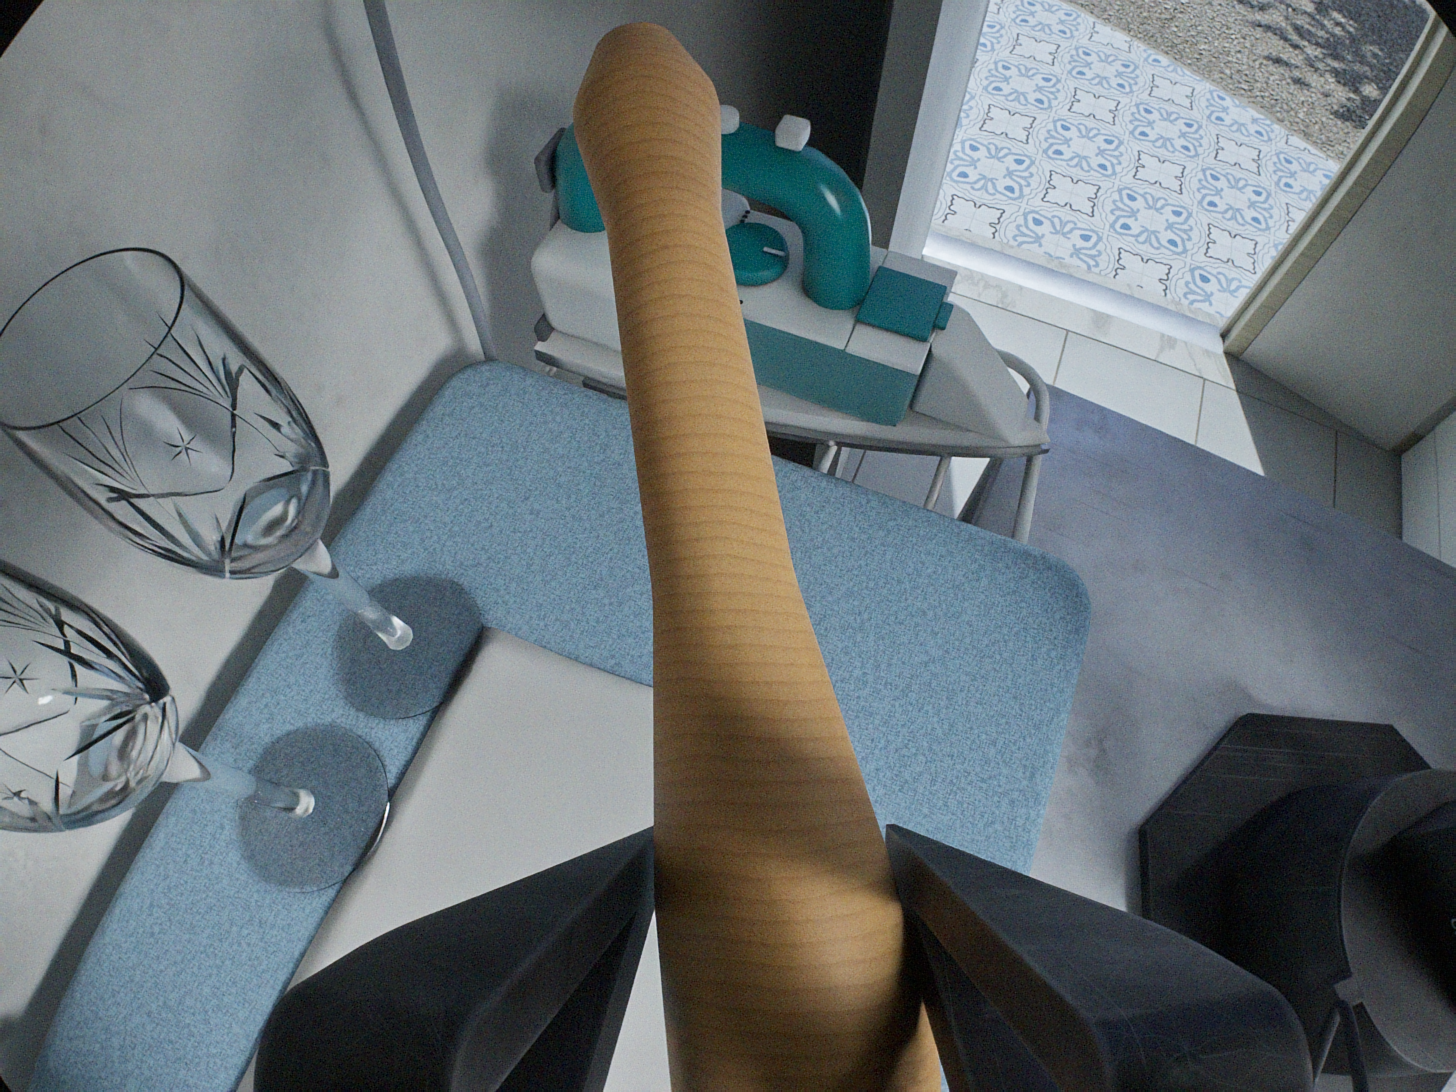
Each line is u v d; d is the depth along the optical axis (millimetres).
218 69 244
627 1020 279
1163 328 1562
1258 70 2030
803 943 104
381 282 373
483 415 397
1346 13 2254
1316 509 421
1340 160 1861
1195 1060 58
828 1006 102
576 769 318
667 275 128
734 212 384
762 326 360
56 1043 266
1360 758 350
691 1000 107
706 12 590
